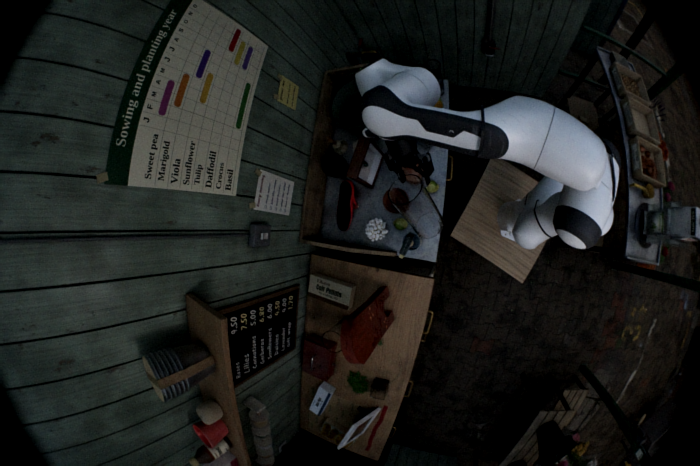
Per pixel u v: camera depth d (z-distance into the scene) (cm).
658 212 28.4
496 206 85.3
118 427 23.9
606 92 60.8
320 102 97.6
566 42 56.1
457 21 84.8
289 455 101.0
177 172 46.7
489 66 116.1
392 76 35.6
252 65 58.8
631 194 44.4
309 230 107.0
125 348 34.1
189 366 40.5
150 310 42.6
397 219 95.5
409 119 30.4
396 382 95.8
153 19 23.5
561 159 19.8
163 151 41.6
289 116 82.9
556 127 18.7
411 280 93.5
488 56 106.3
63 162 17.9
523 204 60.7
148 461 27.5
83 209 24.8
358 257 130.8
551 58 76.9
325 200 115.1
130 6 15.4
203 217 57.1
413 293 93.1
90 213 26.6
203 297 59.4
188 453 44.2
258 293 83.0
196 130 48.8
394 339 96.6
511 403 135.8
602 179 18.9
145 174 38.4
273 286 91.1
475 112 25.0
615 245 98.2
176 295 50.5
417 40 113.0
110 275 32.2
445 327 168.1
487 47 92.8
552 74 90.4
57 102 11.7
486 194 87.1
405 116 30.3
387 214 101.7
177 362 38.3
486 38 89.0
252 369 79.3
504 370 143.2
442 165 90.5
